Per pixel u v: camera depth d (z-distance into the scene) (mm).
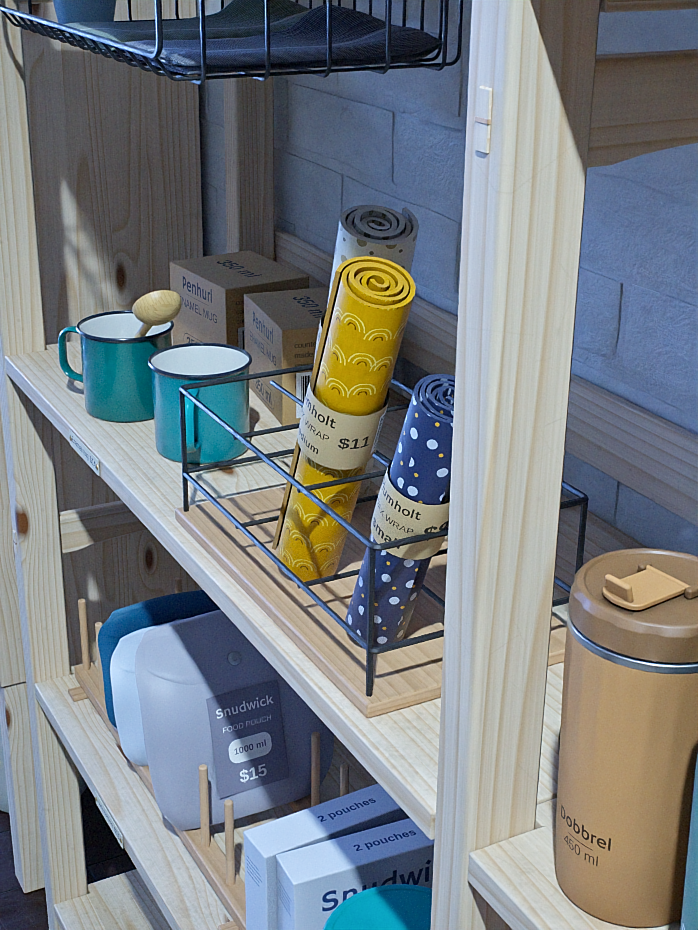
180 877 1227
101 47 1054
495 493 609
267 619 891
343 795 1214
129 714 1319
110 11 1190
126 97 1549
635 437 989
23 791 1813
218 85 1560
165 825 1294
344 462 835
